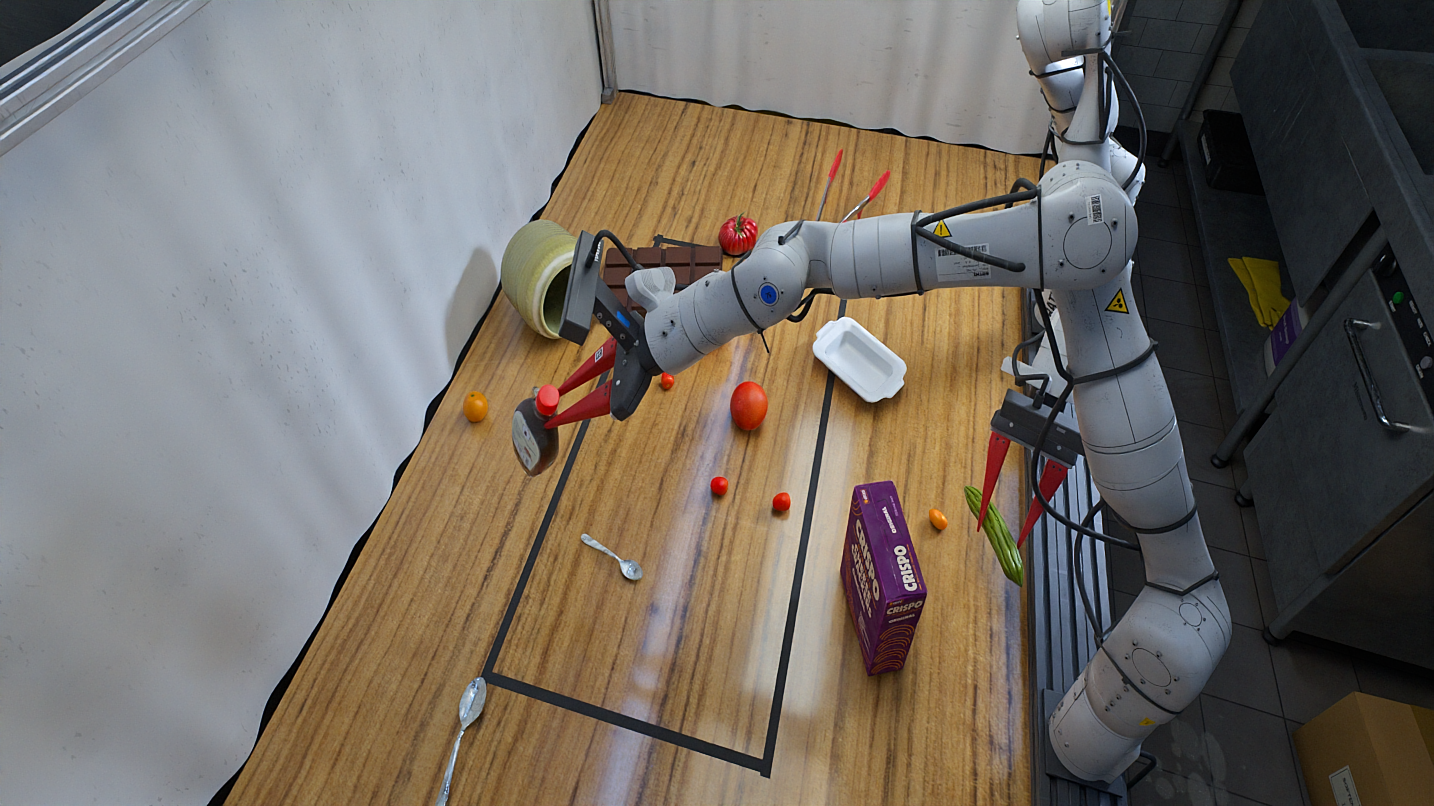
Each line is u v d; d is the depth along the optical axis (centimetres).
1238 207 269.8
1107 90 94.3
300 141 104.0
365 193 118.0
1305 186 198.6
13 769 79.9
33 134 72.2
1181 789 179.2
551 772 107.5
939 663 115.2
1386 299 165.7
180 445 91.8
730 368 150.6
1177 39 290.7
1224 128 289.4
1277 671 194.8
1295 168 204.8
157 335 87.3
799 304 82.8
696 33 194.3
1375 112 178.6
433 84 132.0
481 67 145.6
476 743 110.1
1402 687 192.4
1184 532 77.4
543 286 143.2
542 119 176.0
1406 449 153.2
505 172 161.3
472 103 145.9
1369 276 172.2
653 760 108.1
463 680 115.5
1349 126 184.1
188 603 97.1
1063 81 104.2
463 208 147.0
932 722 110.2
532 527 130.7
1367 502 161.3
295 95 102.0
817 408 144.2
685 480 135.6
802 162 189.1
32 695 80.4
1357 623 178.9
